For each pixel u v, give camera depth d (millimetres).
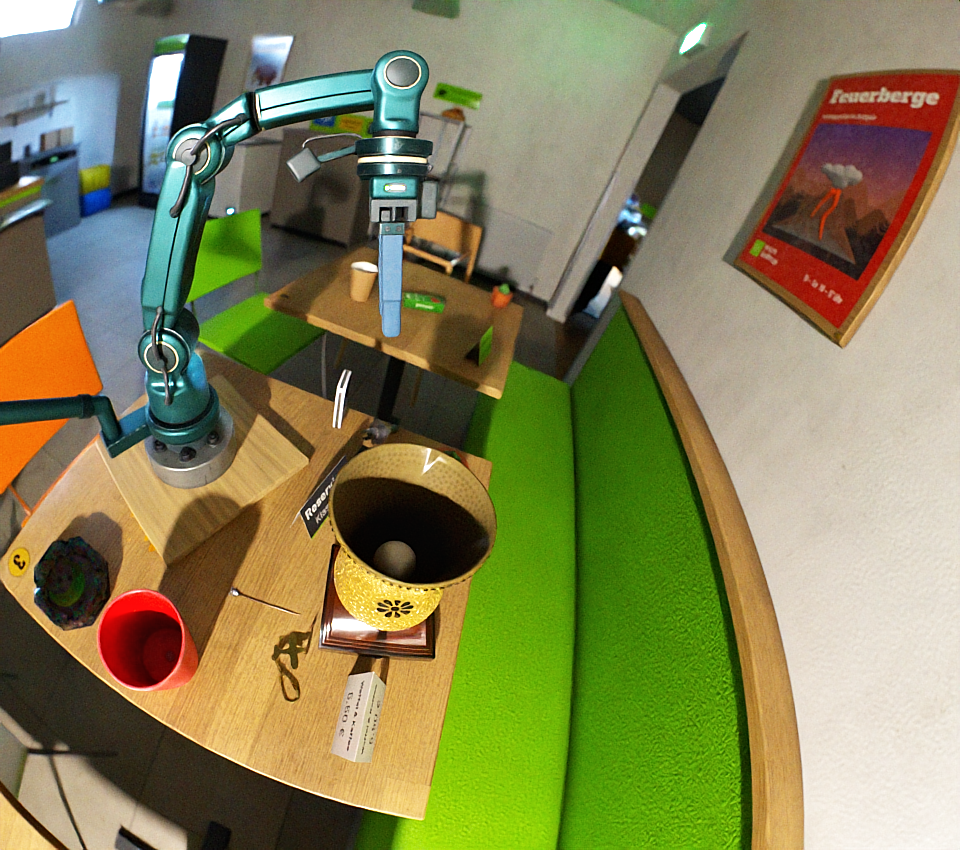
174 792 465
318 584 446
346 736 296
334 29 1983
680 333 979
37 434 460
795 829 157
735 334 724
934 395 237
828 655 285
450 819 439
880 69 212
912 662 167
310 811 600
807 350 497
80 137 1651
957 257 185
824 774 188
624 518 843
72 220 1917
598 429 1194
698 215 1026
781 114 590
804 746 240
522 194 2941
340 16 1890
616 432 1057
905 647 186
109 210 2419
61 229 1829
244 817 510
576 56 2037
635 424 961
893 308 314
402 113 237
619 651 639
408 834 398
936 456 224
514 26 1926
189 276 312
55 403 243
